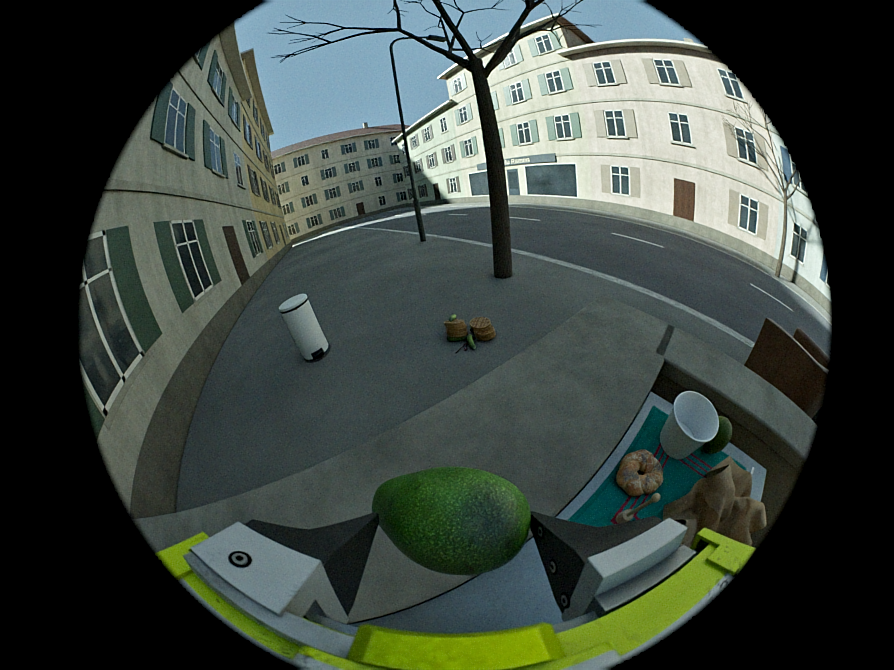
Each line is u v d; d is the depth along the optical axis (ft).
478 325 6.378
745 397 0.703
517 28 3.168
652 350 1.418
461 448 1.125
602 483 0.888
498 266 9.627
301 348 6.416
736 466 0.466
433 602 0.511
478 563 0.198
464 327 6.444
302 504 0.832
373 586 0.505
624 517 0.634
